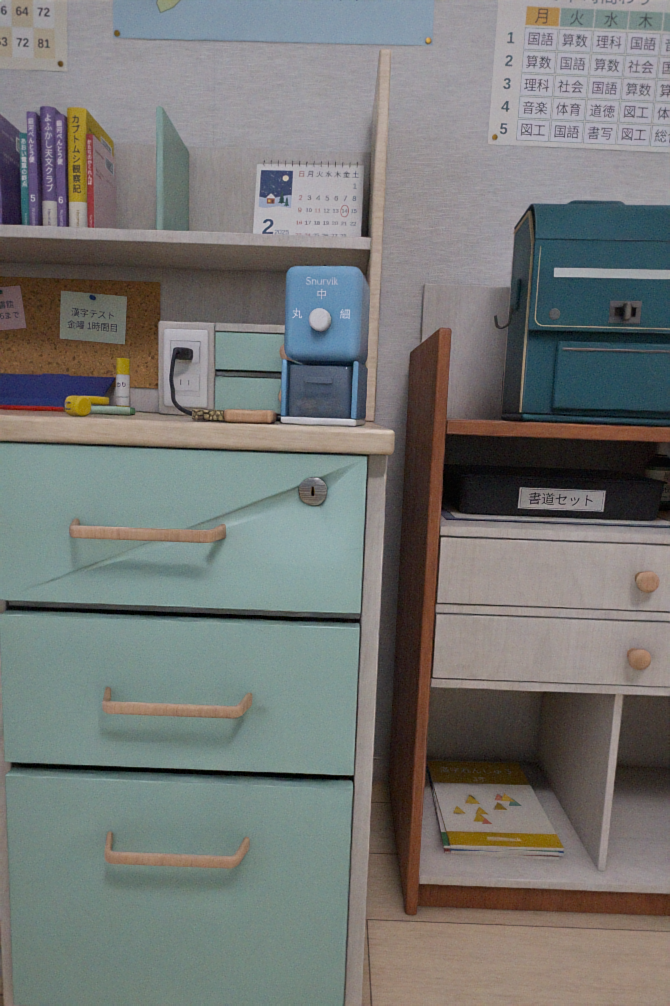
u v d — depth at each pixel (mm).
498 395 1226
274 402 1043
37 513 675
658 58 1161
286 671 696
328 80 1173
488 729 1319
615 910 1012
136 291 1202
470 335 1211
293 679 697
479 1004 849
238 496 670
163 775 727
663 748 1322
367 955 920
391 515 1282
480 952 932
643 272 905
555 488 997
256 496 670
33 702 704
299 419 706
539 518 997
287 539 676
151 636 692
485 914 1003
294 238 1006
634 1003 859
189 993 752
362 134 1185
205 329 1035
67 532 677
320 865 727
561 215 914
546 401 955
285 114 1181
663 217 903
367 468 688
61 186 1038
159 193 1013
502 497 1002
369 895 1034
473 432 891
